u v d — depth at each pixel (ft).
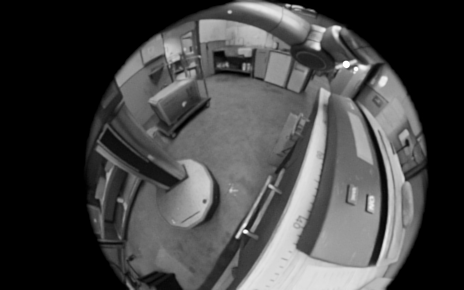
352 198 0.225
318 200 0.315
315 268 0.257
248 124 4.136
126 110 0.369
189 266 2.035
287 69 4.451
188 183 2.209
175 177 1.932
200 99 3.633
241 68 5.961
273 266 0.260
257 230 0.757
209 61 4.900
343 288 0.183
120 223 1.332
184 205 2.018
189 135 3.671
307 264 0.266
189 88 2.704
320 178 0.393
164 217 1.814
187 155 3.352
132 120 0.541
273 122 4.352
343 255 0.164
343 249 0.174
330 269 0.250
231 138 3.786
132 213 2.106
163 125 3.125
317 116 0.566
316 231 0.235
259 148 3.753
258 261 0.268
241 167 3.417
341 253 0.170
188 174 2.284
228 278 1.728
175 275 1.705
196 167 2.372
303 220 0.326
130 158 0.749
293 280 0.239
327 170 0.347
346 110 0.468
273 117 4.487
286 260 0.271
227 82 5.696
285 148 2.761
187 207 2.015
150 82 2.263
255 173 3.397
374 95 1.432
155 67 1.556
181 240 2.335
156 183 1.573
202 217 1.996
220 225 2.717
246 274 0.250
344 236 0.192
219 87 5.315
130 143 0.633
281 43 3.306
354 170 0.276
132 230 1.819
